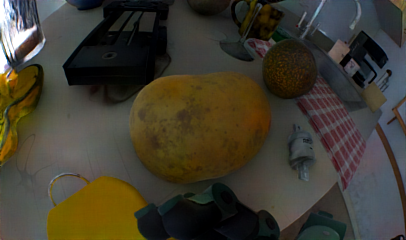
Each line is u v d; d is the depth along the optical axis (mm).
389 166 766
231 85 85
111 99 127
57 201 65
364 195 1001
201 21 306
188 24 275
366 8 514
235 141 78
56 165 78
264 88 214
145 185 98
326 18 605
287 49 141
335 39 770
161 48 174
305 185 137
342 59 778
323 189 140
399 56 579
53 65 124
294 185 133
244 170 129
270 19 256
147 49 130
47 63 122
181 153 70
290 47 140
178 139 71
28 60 111
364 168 1064
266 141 156
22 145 68
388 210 639
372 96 507
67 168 81
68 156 86
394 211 557
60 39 153
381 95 455
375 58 531
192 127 73
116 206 57
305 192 132
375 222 749
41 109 93
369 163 1011
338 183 1357
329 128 209
